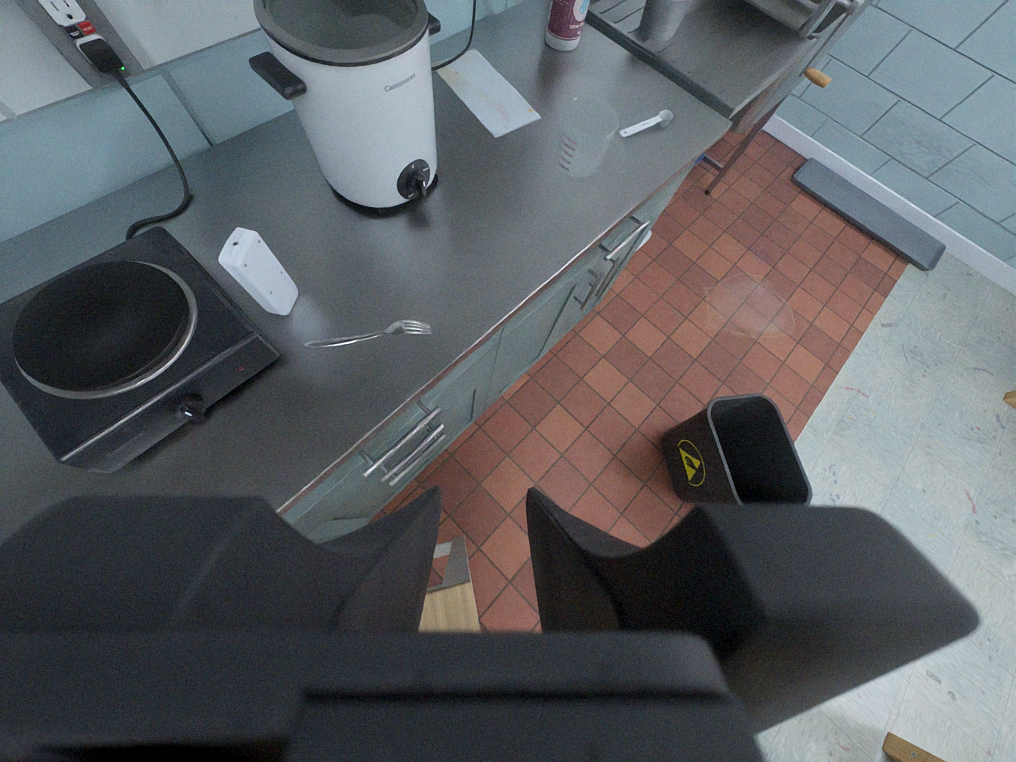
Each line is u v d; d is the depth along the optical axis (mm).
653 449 1500
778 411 1194
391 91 487
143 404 438
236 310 495
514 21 912
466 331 597
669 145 810
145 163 638
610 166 768
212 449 495
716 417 1395
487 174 723
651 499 1428
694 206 2016
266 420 515
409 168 602
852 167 2139
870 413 1669
